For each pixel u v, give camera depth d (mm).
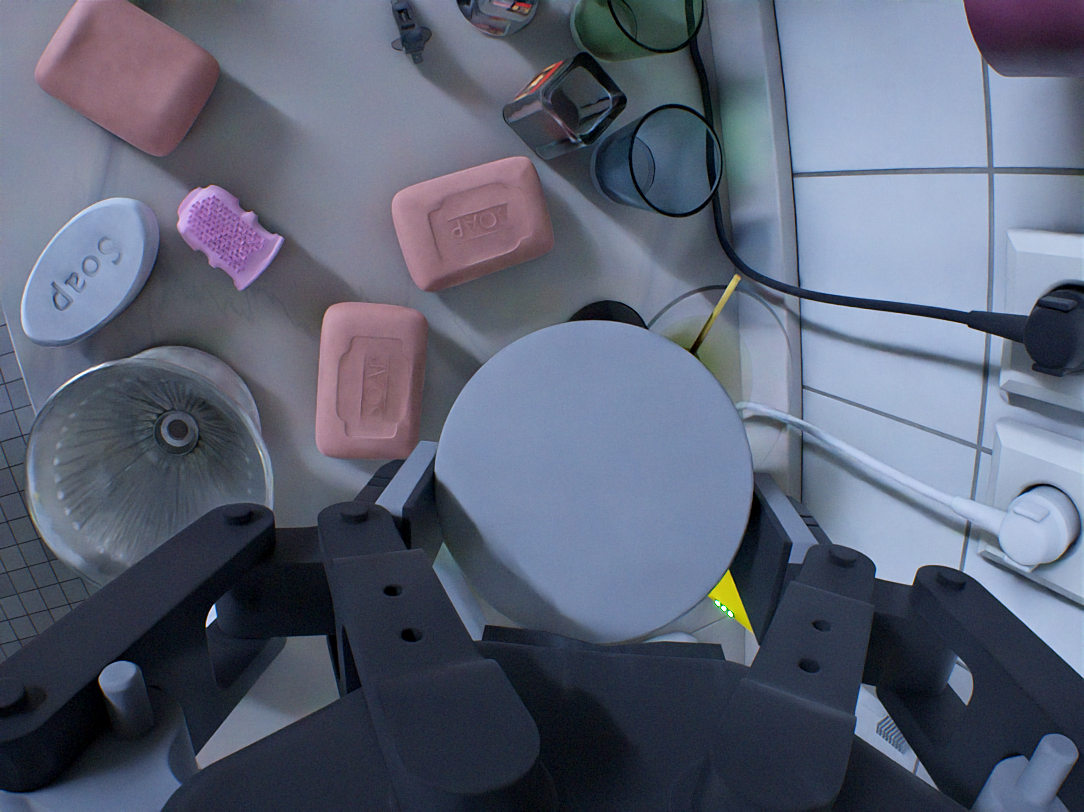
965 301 305
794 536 107
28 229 282
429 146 361
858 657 65
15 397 964
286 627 95
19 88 261
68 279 279
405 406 368
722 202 449
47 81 249
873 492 405
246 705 398
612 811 51
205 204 303
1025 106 240
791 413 451
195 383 257
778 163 395
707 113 422
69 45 246
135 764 54
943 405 335
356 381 352
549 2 365
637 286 438
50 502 245
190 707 73
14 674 52
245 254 319
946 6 259
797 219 412
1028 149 246
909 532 380
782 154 395
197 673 75
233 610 92
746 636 572
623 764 56
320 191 344
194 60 277
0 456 972
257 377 355
